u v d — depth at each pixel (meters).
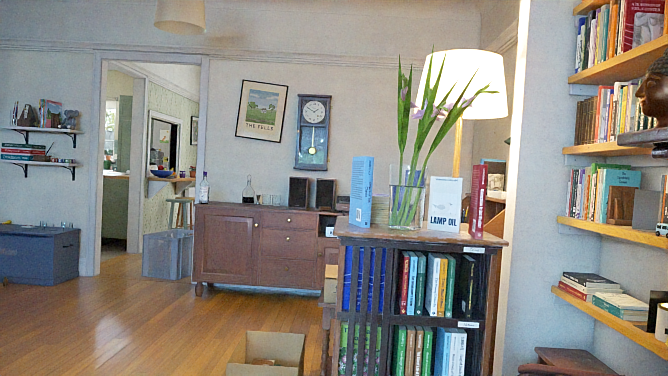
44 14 4.441
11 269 4.120
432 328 1.640
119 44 4.353
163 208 6.504
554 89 2.040
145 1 4.403
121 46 4.381
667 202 1.400
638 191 1.562
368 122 4.393
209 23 4.398
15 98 4.485
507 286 2.098
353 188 1.670
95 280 4.401
